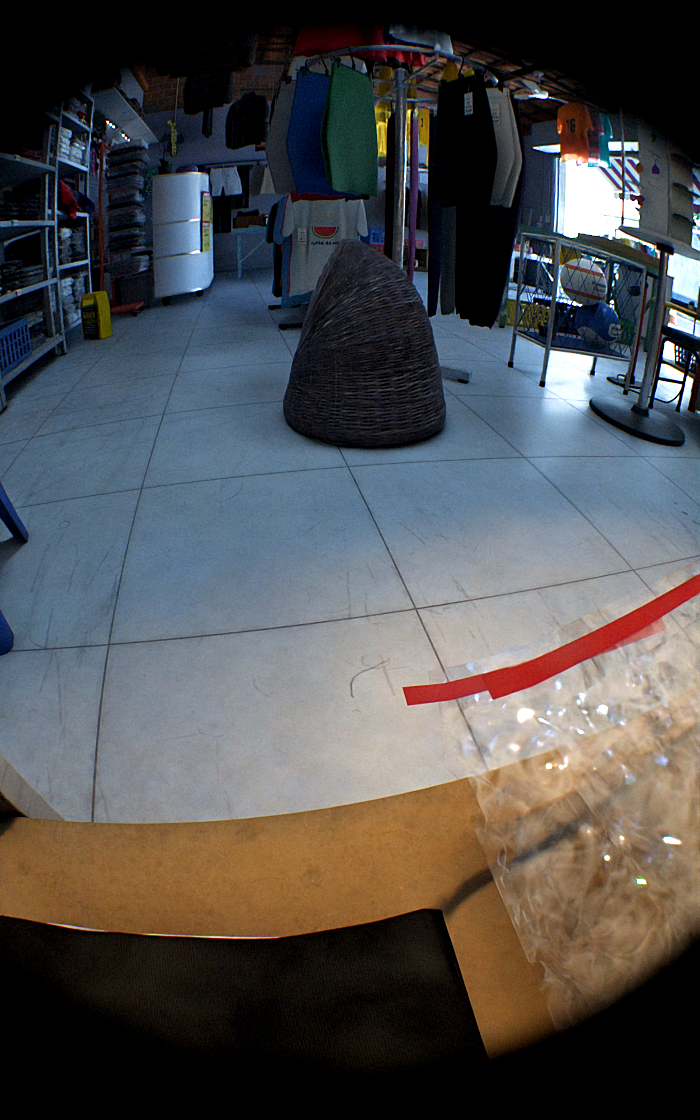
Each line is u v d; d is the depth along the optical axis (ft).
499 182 3.428
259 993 0.427
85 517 2.958
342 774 1.646
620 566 2.633
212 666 2.038
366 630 2.236
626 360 5.430
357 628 2.245
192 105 7.940
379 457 3.636
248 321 8.278
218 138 15.872
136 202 8.387
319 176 3.671
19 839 0.743
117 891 0.704
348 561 2.637
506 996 0.534
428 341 3.615
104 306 7.730
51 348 7.258
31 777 1.481
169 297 11.164
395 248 4.776
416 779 1.626
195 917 0.688
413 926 0.532
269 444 3.796
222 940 0.501
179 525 2.886
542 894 0.716
